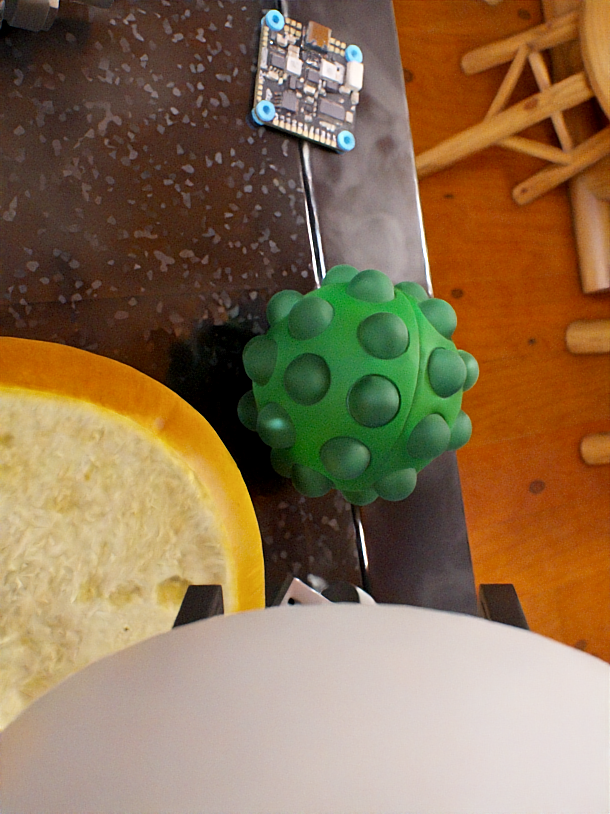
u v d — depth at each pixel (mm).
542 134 1676
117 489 160
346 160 261
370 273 200
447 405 201
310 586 246
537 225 1654
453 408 204
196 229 232
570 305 1696
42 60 210
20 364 158
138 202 223
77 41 216
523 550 1586
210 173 235
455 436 210
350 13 265
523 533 1589
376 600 259
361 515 258
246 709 53
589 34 1112
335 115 255
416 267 275
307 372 188
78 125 215
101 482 159
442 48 1537
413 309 202
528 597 1587
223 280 235
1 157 204
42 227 208
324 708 52
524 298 1623
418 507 270
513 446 1586
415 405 194
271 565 239
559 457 1655
